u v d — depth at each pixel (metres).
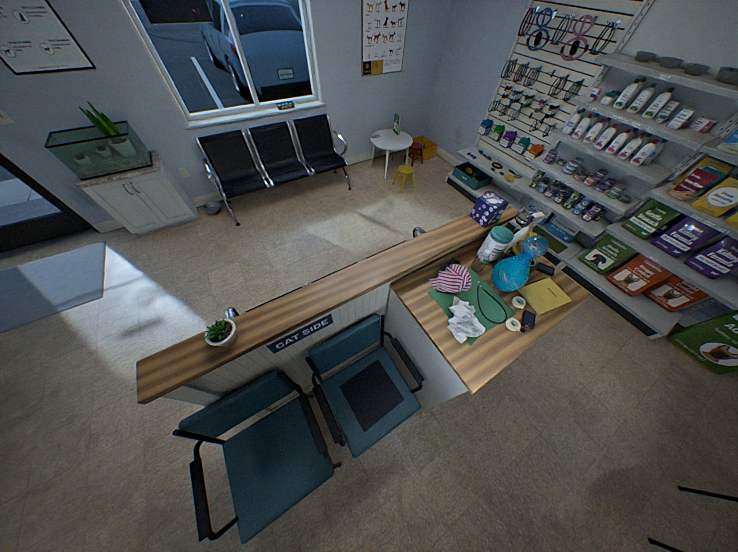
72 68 1.820
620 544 1.402
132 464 1.519
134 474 1.491
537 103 2.537
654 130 1.747
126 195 2.281
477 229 1.242
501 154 3.095
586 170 2.355
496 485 1.536
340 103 3.051
